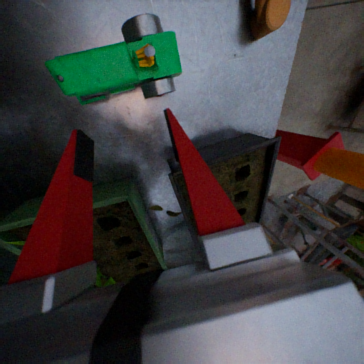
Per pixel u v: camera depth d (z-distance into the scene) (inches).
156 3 4.29
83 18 4.07
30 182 6.23
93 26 4.21
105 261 8.40
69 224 2.24
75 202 2.48
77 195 2.56
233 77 6.07
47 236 2.07
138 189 8.05
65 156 2.70
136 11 4.27
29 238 2.08
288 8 4.54
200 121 6.77
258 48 5.71
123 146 6.45
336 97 48.37
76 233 2.34
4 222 5.29
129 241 8.12
